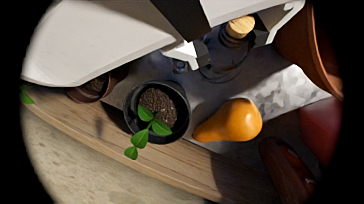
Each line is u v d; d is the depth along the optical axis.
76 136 0.210
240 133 0.190
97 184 0.185
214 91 0.242
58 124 0.208
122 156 0.209
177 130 0.206
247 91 0.234
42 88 0.251
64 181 0.166
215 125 0.215
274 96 0.230
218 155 0.305
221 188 0.227
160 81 0.173
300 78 0.213
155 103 0.191
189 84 0.243
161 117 0.197
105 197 0.175
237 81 0.230
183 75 0.239
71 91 0.196
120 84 0.262
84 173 0.190
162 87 0.189
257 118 0.191
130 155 0.128
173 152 0.259
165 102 0.190
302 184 0.151
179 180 0.211
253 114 0.187
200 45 0.094
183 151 0.272
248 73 0.224
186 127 0.188
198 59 0.095
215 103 0.249
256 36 0.084
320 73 0.096
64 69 0.058
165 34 0.056
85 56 0.055
